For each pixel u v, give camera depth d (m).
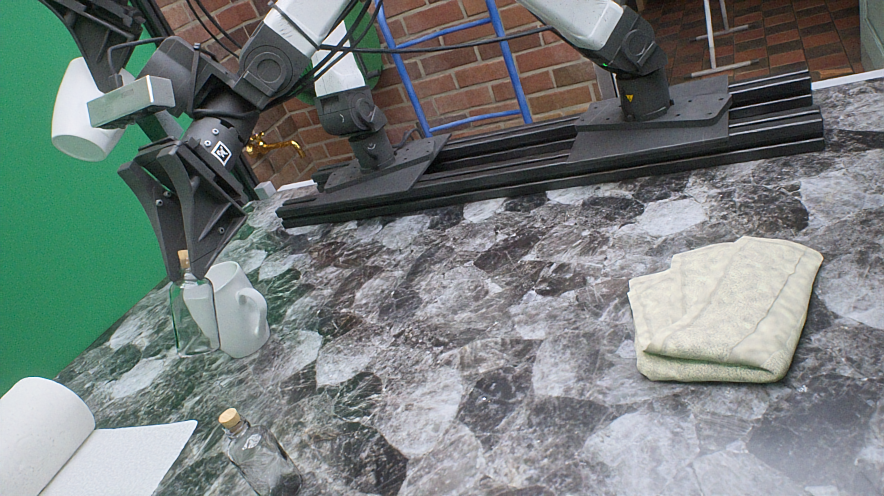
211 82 0.649
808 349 0.474
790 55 3.007
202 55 0.627
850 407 0.421
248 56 0.611
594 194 0.796
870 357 0.448
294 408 0.646
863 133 0.691
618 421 0.482
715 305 0.504
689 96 0.831
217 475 0.601
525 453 0.488
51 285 0.933
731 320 0.482
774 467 0.405
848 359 0.454
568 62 1.935
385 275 0.816
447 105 2.181
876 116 0.710
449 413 0.557
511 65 1.764
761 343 0.453
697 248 0.626
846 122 0.722
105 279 1.008
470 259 0.771
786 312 0.481
